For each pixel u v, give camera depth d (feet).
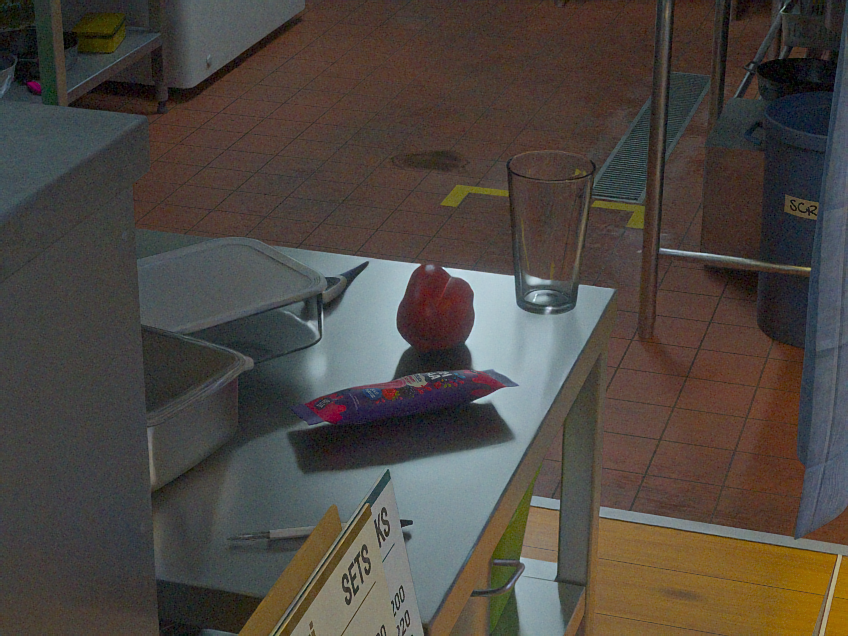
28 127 4.061
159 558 4.877
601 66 20.186
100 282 4.113
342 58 20.385
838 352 4.153
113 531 4.347
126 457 4.363
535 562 6.960
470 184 16.875
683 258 13.627
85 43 17.583
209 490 5.200
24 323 3.803
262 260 6.188
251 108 18.798
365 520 3.702
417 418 5.599
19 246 3.659
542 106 18.924
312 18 21.830
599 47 20.838
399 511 5.104
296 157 17.492
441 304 5.888
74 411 4.072
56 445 4.011
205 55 19.077
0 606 3.862
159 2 18.128
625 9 22.287
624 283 14.872
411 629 3.930
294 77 19.748
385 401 5.512
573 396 5.963
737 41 21.094
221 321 5.748
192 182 16.870
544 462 12.209
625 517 9.876
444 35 21.227
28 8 17.780
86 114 4.144
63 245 3.922
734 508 11.691
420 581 4.787
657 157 13.365
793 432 12.611
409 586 3.932
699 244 15.623
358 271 6.607
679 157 17.569
